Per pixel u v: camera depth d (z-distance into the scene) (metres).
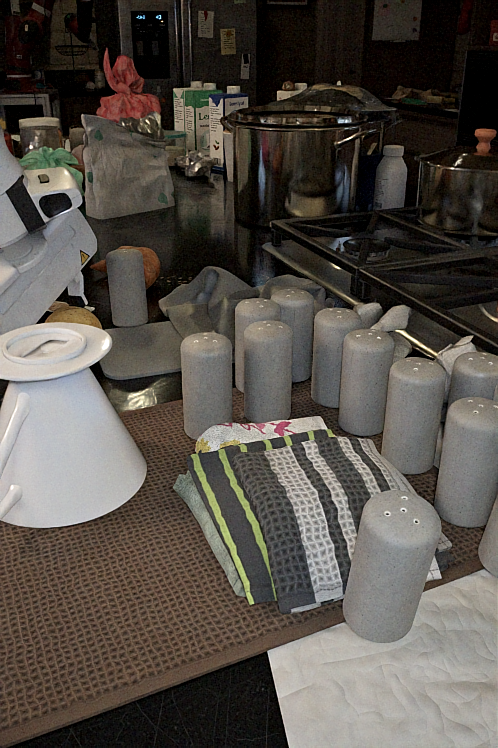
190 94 1.916
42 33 3.902
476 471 0.508
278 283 0.928
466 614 0.458
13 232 0.686
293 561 0.459
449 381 0.645
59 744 0.374
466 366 0.583
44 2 3.903
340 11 4.003
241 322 0.695
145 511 0.553
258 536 0.482
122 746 0.373
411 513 0.400
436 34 3.999
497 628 0.447
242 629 0.444
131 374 0.769
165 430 0.664
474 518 0.526
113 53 4.396
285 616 0.453
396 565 0.395
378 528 0.393
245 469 0.511
